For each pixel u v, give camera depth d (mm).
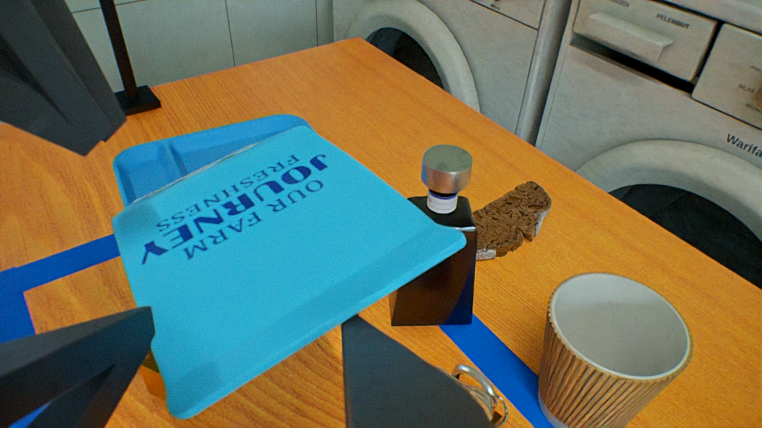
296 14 1475
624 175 793
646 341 453
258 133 782
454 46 1005
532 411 478
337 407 473
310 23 1516
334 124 819
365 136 798
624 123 805
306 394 481
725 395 499
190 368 134
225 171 207
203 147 753
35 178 691
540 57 885
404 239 153
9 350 105
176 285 158
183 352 138
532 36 878
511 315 558
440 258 134
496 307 565
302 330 127
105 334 122
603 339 485
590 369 385
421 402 83
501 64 951
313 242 159
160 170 711
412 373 95
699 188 714
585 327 483
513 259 620
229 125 764
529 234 630
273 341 128
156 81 1343
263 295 147
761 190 656
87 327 121
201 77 911
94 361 119
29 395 100
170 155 704
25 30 126
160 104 829
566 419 447
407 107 866
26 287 558
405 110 859
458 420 77
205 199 193
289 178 189
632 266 619
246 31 1415
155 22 1267
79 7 1159
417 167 745
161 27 1281
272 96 874
